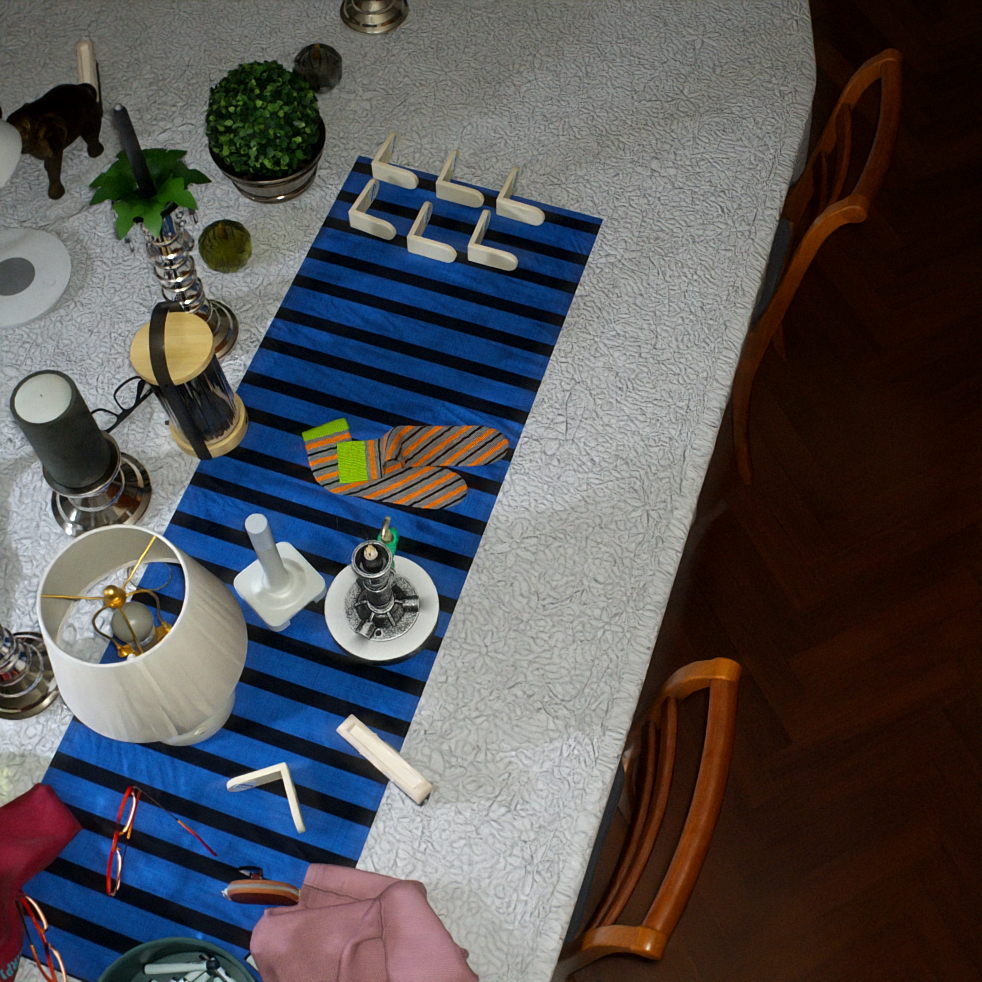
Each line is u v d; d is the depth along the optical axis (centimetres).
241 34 214.8
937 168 298.1
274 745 156.0
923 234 288.4
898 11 324.1
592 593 165.8
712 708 144.4
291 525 170.3
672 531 170.1
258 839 150.5
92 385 180.8
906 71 313.5
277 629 162.2
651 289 189.1
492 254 188.0
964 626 242.7
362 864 149.3
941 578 247.5
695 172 200.0
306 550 168.6
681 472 174.3
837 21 321.8
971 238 288.0
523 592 166.0
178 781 153.7
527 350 183.8
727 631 242.1
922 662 239.2
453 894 147.6
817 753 230.7
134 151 148.4
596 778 154.2
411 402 179.6
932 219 290.6
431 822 151.7
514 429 177.6
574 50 213.1
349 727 151.3
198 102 207.1
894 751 230.9
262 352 183.4
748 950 214.1
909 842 222.9
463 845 150.3
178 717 135.0
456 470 174.5
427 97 207.6
